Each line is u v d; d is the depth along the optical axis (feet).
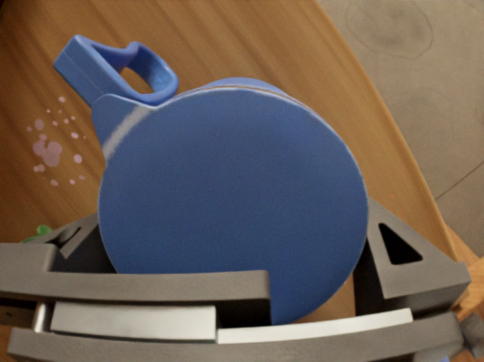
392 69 3.347
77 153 0.681
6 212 0.731
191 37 0.608
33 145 0.676
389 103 3.466
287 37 0.606
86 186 0.705
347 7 3.154
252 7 0.589
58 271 0.282
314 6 0.586
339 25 3.220
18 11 0.578
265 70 0.627
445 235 0.736
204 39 0.609
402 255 0.372
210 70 0.628
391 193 0.702
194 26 0.601
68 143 0.674
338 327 0.243
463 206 3.844
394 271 0.332
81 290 0.249
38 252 0.276
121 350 0.214
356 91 0.636
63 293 0.247
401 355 0.198
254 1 0.585
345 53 0.613
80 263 0.327
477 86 3.356
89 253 0.350
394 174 0.689
